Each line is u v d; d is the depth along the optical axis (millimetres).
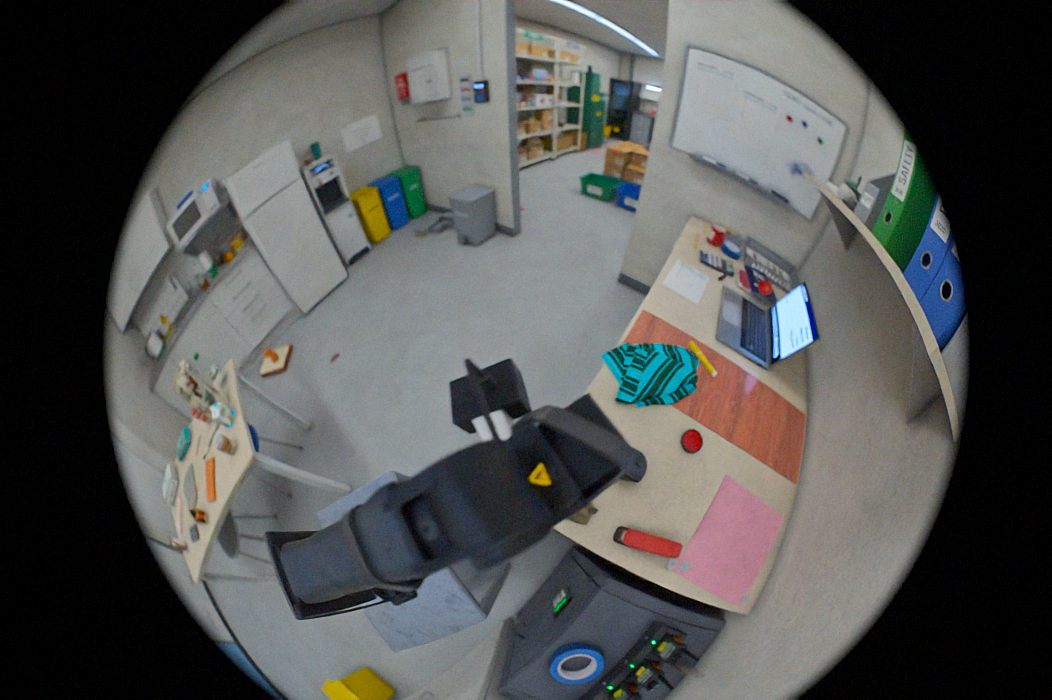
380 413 1341
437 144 1846
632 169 2699
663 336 727
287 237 1283
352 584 99
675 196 1203
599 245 2195
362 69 1078
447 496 111
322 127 1252
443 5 592
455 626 352
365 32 712
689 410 599
